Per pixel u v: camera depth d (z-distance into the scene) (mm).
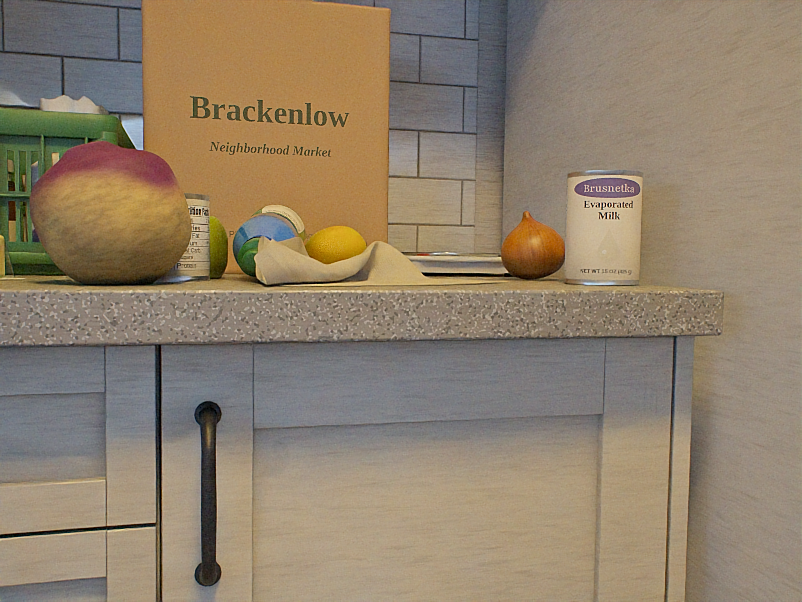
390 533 658
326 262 878
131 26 1124
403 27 1227
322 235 883
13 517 573
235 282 696
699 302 665
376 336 594
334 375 628
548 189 1080
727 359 718
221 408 607
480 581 683
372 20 979
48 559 582
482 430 673
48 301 532
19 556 576
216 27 927
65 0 1100
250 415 613
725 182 720
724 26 721
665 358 706
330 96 970
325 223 979
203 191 936
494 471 679
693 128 765
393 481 656
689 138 772
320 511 641
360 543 652
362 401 636
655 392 706
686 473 720
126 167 583
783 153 649
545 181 1089
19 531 575
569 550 703
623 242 738
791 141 640
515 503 686
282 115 956
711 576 742
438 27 1242
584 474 702
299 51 956
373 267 766
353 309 588
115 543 593
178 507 603
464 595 680
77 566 587
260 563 631
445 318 607
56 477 586
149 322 550
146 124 913
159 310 551
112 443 587
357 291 588
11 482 579
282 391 618
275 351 615
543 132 1095
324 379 626
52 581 584
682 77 783
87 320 540
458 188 1269
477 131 1275
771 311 663
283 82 953
